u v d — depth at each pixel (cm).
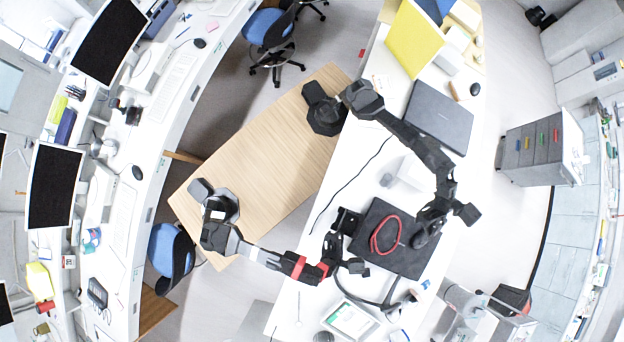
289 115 99.0
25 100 72.0
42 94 93.9
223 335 156.1
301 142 97.8
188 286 160.6
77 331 73.7
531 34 210.9
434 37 61.4
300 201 95.1
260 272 164.7
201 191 89.0
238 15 104.8
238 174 95.6
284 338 76.1
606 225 85.5
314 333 76.7
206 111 177.8
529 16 208.3
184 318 156.2
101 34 53.0
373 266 80.6
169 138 98.9
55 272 58.0
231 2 101.4
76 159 64.6
